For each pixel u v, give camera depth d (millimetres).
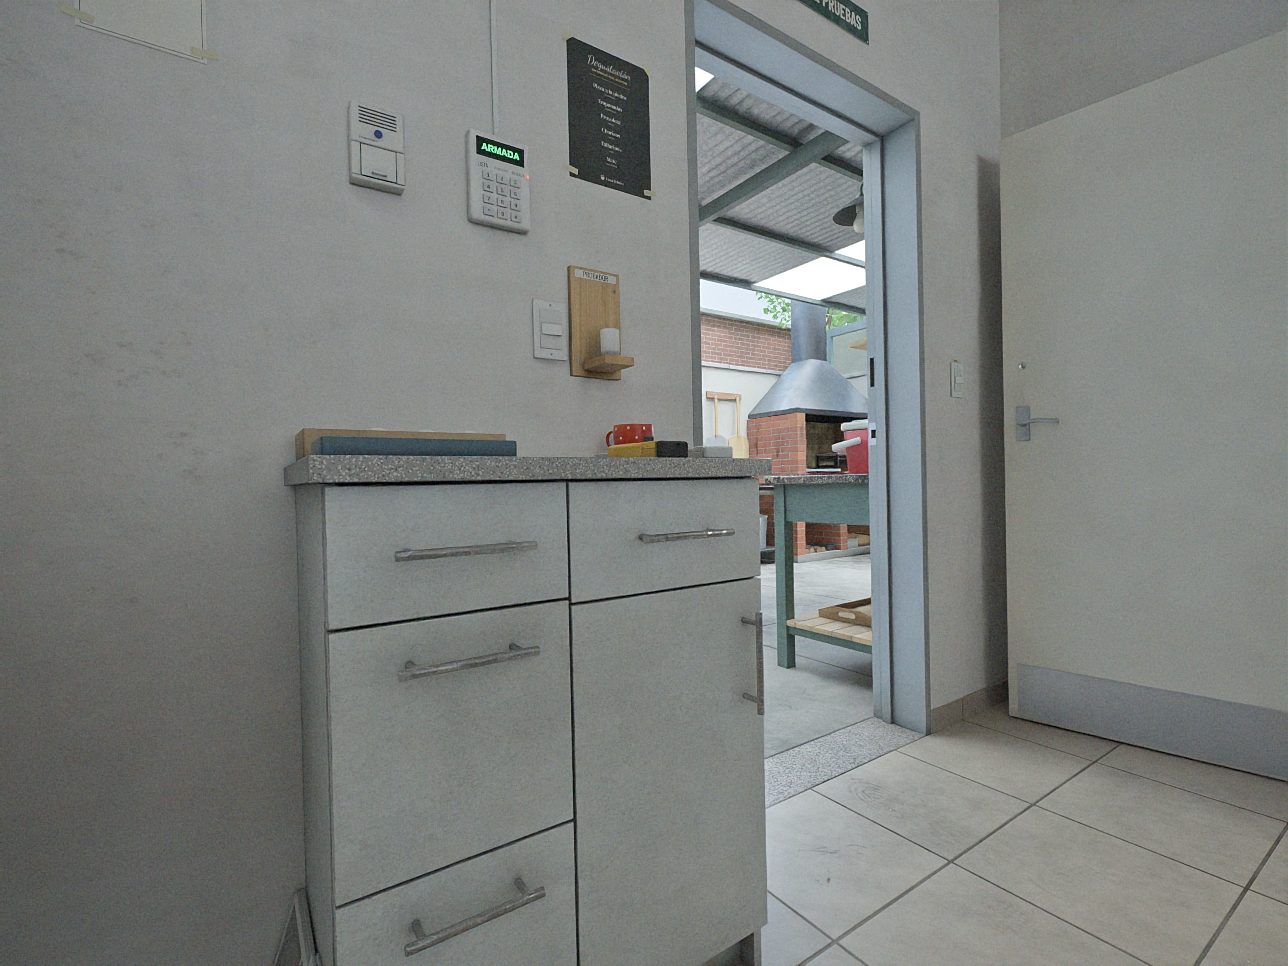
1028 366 2061
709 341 9843
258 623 946
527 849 790
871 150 2115
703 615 961
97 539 840
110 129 850
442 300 1110
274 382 960
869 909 1196
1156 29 1912
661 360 1391
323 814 725
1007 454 2113
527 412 1204
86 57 836
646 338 1368
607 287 1293
